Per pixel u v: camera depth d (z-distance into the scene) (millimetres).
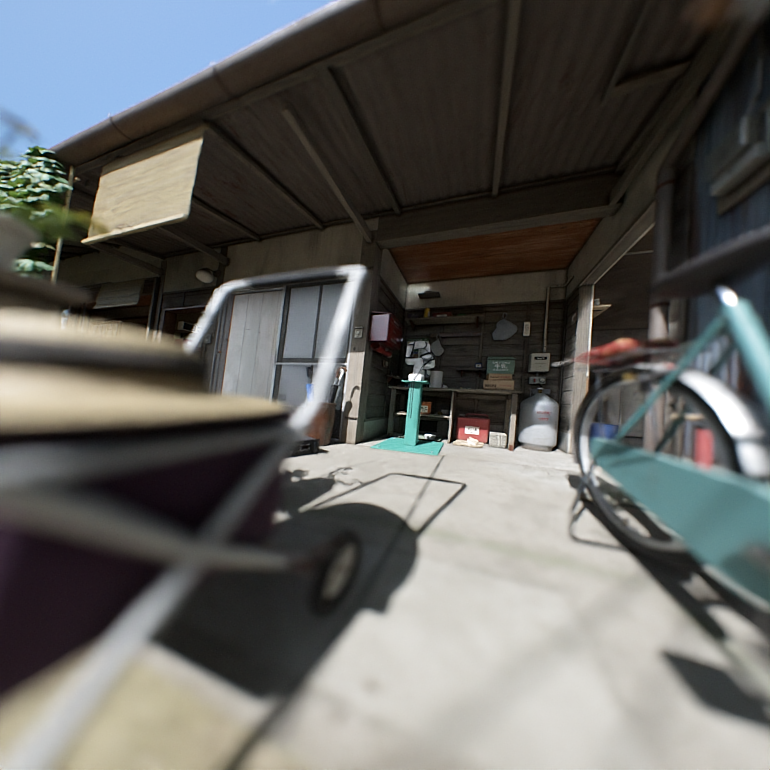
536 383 2307
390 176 1572
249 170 1528
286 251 2229
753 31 714
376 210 1929
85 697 159
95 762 231
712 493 357
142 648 333
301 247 2180
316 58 930
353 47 897
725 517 336
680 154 994
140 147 1349
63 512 143
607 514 740
